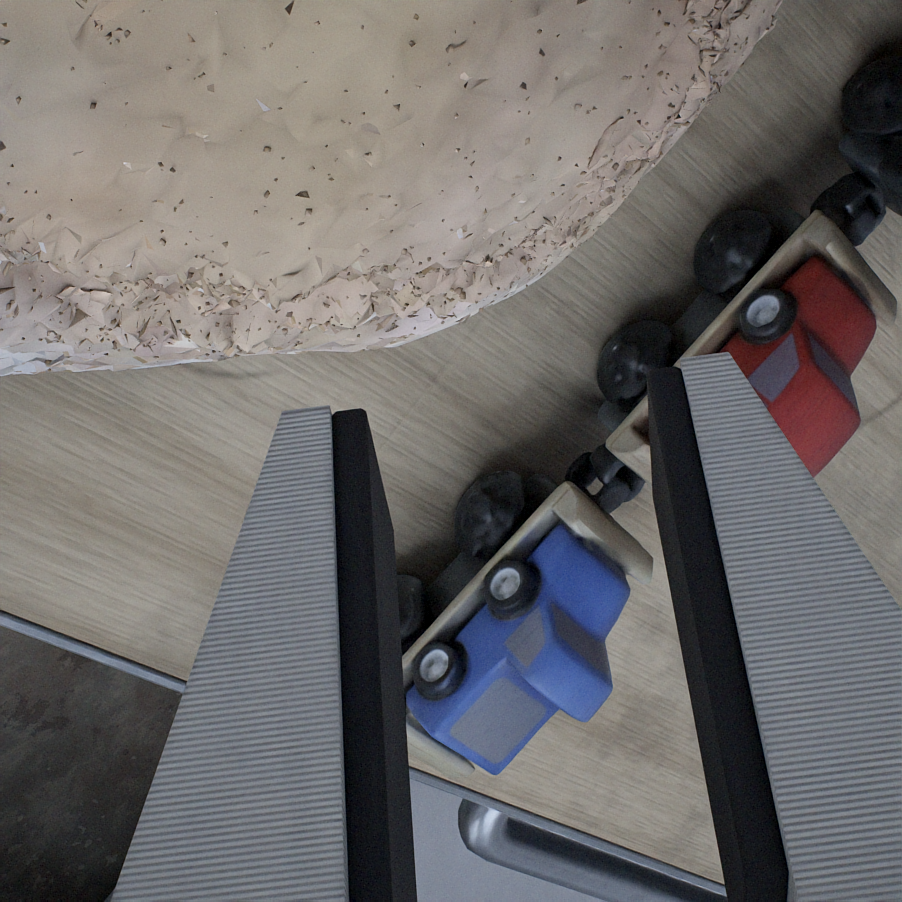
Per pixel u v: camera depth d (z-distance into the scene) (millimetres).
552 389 376
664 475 96
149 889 81
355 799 84
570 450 388
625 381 365
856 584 88
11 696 1514
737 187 371
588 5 214
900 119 356
